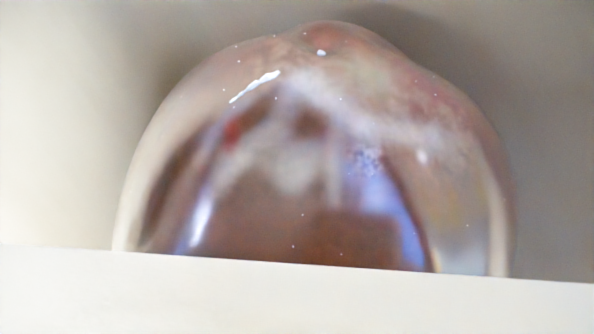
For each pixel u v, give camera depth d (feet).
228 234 0.320
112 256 0.209
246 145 0.316
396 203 0.315
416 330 0.183
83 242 0.443
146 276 0.199
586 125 0.410
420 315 0.190
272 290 0.197
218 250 0.322
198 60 0.400
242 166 0.316
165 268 0.204
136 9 0.390
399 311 0.191
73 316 0.179
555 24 0.389
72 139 0.418
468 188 0.329
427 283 0.206
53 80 0.405
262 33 0.393
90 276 0.197
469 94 0.404
